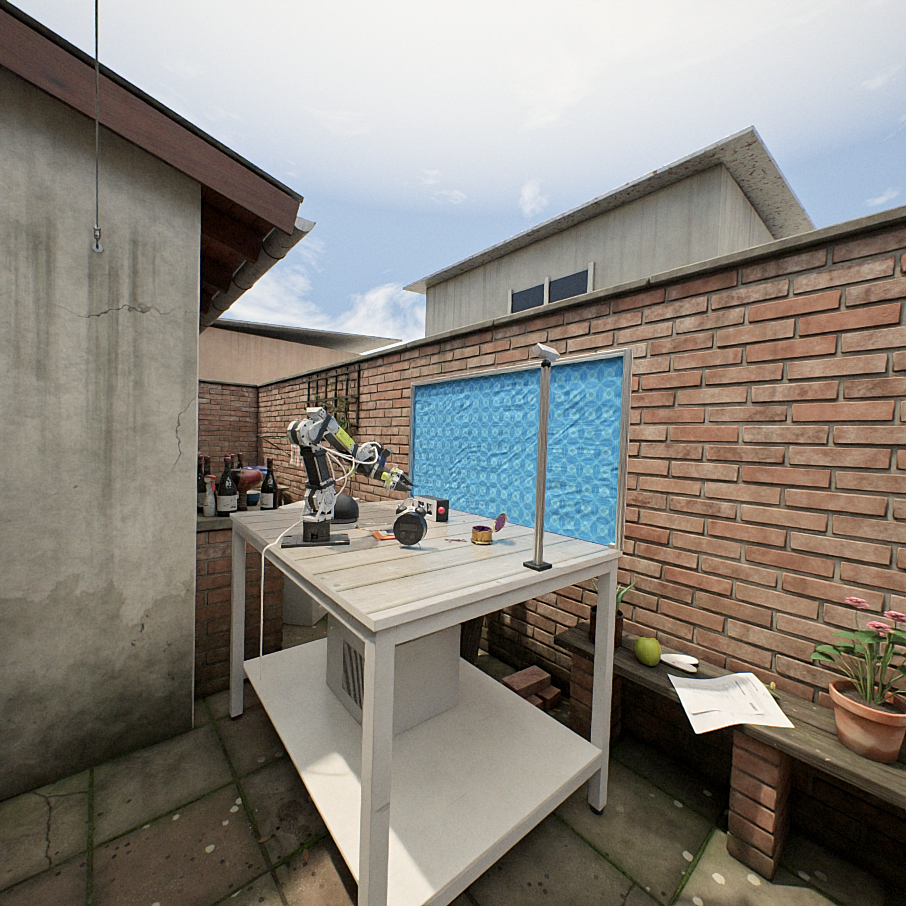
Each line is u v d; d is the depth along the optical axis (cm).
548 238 437.0
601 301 191.7
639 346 177.6
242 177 165.6
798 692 136.9
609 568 136.6
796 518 137.4
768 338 143.2
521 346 227.3
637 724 177.7
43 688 144.5
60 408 144.1
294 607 274.6
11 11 123.6
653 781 155.7
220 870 118.8
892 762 107.6
